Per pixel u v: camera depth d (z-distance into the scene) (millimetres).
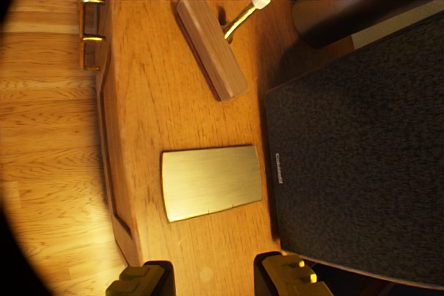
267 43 324
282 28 351
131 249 265
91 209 608
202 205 214
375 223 169
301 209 228
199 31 223
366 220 175
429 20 145
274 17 346
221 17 285
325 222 205
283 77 329
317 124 216
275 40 336
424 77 147
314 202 215
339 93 199
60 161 587
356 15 305
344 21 320
